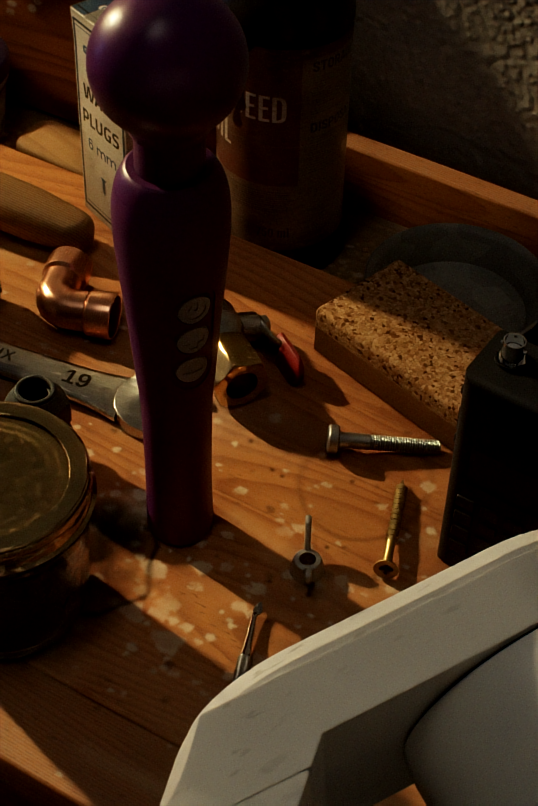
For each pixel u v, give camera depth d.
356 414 0.773
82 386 0.773
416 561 0.707
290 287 0.840
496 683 0.310
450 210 0.925
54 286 0.802
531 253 0.898
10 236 0.867
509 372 0.626
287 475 0.743
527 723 0.304
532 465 0.632
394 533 0.710
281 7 0.786
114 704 0.649
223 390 0.760
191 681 0.658
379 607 0.320
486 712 0.309
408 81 0.940
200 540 0.714
